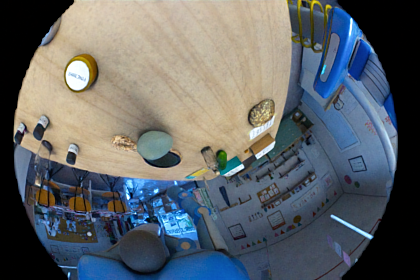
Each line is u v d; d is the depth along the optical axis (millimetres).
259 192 3036
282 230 2177
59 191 641
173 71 136
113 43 60
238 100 246
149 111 174
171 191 123
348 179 1090
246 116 321
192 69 145
